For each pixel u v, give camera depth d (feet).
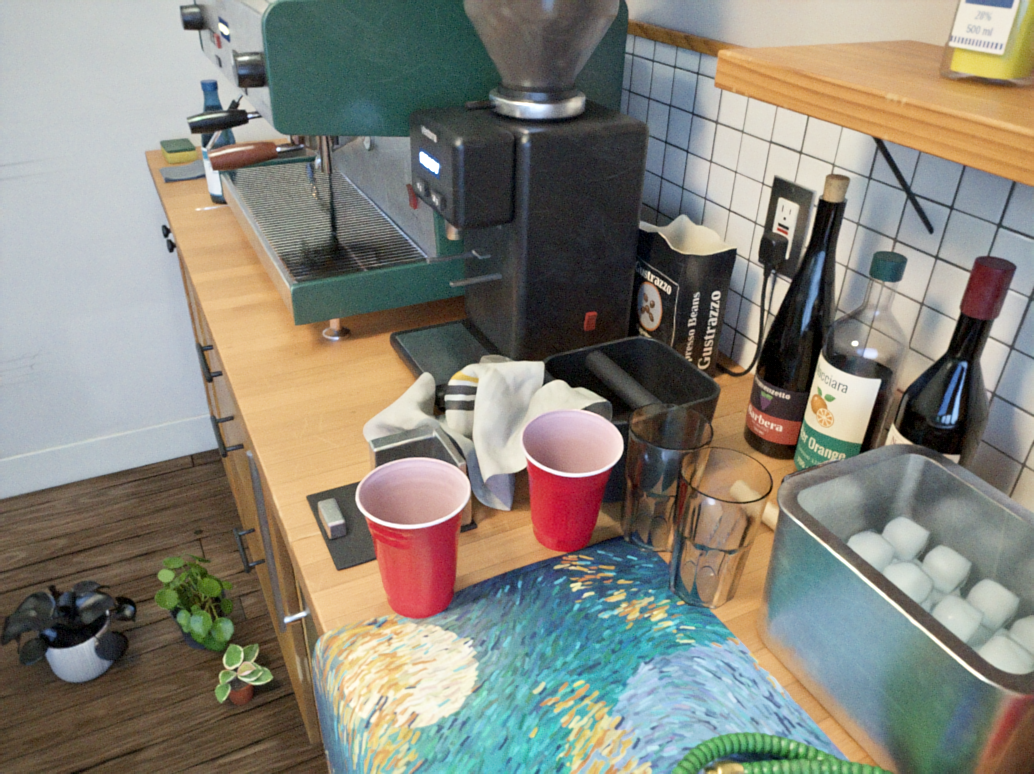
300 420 3.164
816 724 2.051
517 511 2.736
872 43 2.477
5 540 6.798
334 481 2.844
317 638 3.858
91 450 7.419
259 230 4.031
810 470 2.313
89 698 5.506
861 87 1.877
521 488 2.843
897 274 2.426
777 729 2.036
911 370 2.829
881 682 1.870
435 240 3.623
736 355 3.667
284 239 3.868
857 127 1.909
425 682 2.125
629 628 2.306
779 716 2.069
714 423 3.235
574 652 2.227
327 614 2.321
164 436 7.687
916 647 1.747
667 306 3.313
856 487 2.214
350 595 2.387
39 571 6.506
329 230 3.987
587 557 2.550
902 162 2.683
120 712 5.421
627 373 3.137
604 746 1.981
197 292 4.133
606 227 3.154
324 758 5.184
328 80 3.059
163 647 5.899
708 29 3.413
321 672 2.210
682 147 3.695
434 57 3.203
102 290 6.833
